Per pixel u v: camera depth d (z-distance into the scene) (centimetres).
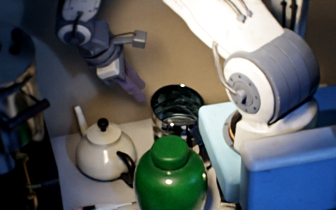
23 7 182.5
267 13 128.1
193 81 206.8
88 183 194.6
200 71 205.6
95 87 200.0
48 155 178.5
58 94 198.4
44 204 180.7
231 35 125.4
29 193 164.1
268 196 123.6
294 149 120.8
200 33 130.2
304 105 128.9
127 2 188.7
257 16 127.2
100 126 189.1
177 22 195.4
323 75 217.0
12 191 175.6
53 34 188.5
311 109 130.0
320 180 124.0
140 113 208.3
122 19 191.0
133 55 197.6
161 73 202.8
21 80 164.7
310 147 121.1
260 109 125.4
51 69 193.8
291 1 139.9
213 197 191.2
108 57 168.3
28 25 185.4
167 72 203.1
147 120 209.5
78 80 197.6
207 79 207.6
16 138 170.3
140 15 191.6
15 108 166.5
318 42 210.1
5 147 169.9
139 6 190.2
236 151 132.3
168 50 199.4
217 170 133.3
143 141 204.2
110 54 167.7
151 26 194.2
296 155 120.2
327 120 137.4
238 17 125.3
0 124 166.3
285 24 144.0
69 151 202.0
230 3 125.6
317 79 127.5
